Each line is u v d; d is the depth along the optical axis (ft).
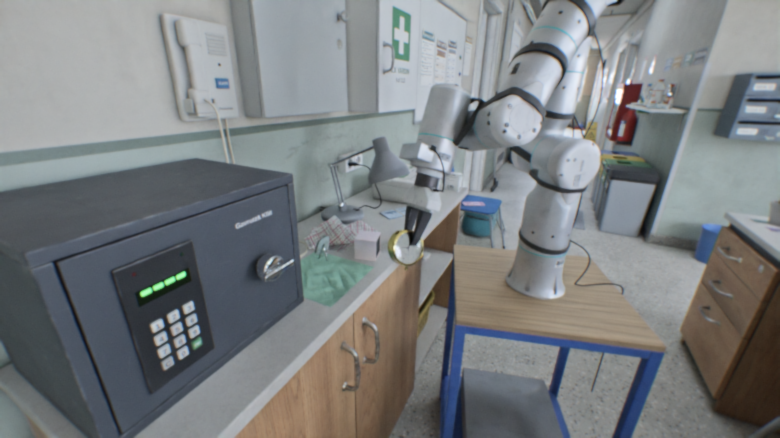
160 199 1.568
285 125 3.467
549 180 2.593
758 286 4.073
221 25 2.587
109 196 1.599
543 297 2.868
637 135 13.501
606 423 4.390
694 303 5.510
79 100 1.961
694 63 8.820
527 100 1.995
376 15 3.864
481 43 12.435
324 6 3.312
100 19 1.983
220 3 2.621
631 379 5.070
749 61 7.710
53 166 1.908
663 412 4.556
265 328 2.107
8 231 1.205
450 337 4.242
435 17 6.501
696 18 9.376
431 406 4.582
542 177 2.633
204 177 1.960
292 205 2.133
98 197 1.583
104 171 2.129
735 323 4.370
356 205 4.453
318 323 2.205
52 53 1.826
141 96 2.243
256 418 1.740
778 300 3.899
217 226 1.663
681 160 8.816
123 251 1.303
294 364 1.905
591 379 5.056
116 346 1.341
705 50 8.262
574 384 4.965
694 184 8.844
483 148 2.400
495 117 2.023
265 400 1.730
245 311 1.930
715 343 4.722
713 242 8.303
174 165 2.245
